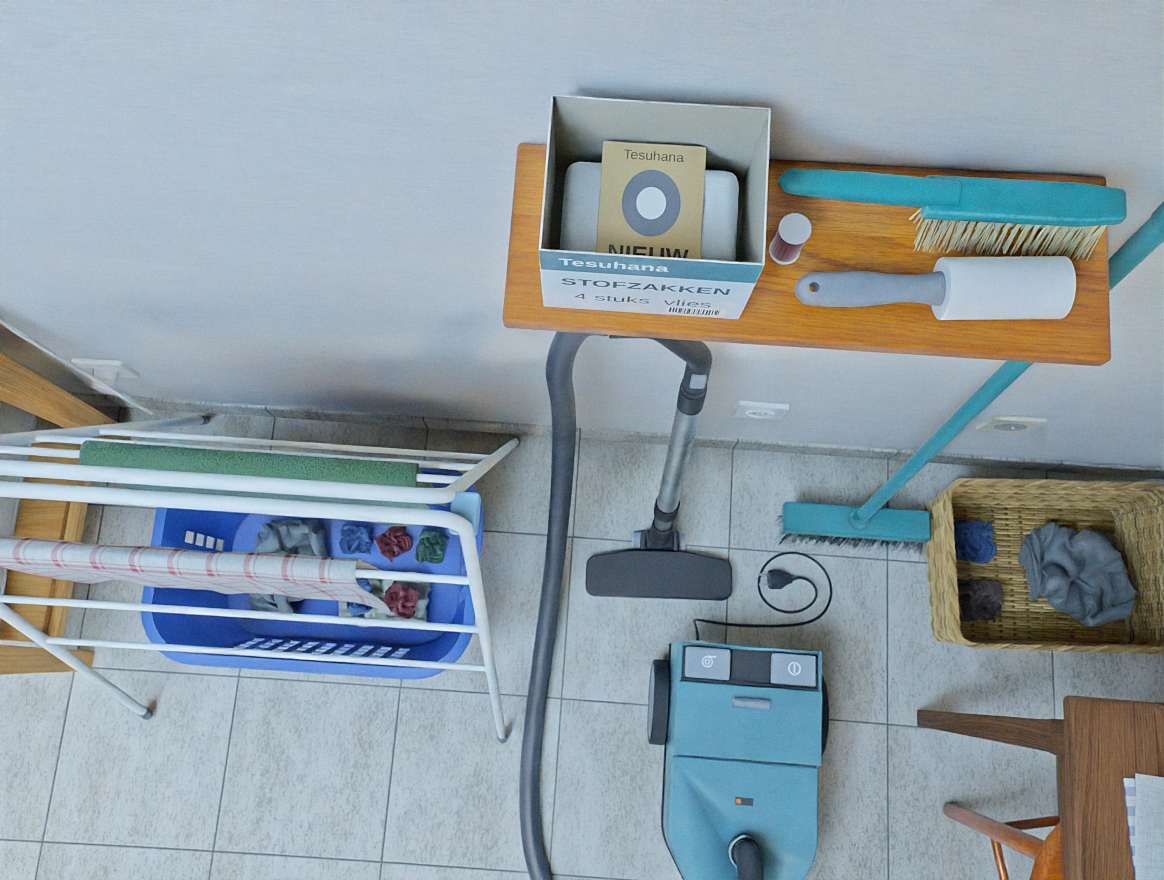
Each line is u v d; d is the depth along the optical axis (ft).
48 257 4.590
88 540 7.073
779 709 6.075
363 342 5.463
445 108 3.111
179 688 6.870
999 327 3.133
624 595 6.886
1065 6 2.490
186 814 6.708
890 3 2.512
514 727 6.815
